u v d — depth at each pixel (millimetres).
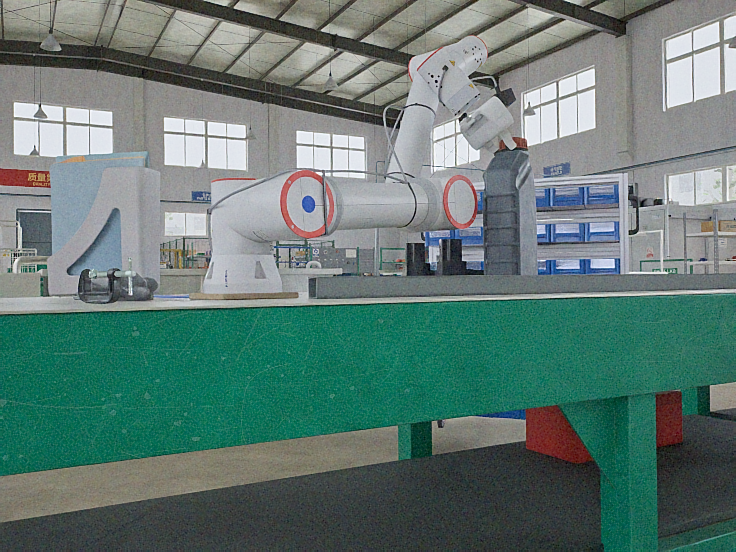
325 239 30181
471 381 1135
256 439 958
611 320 1292
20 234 4443
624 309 1309
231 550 1382
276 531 1484
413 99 1633
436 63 1520
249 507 1645
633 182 19894
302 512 1605
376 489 1775
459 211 1439
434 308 1103
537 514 1572
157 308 894
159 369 897
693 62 18267
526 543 1400
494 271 1482
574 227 3479
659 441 2181
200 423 921
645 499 1352
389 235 31731
